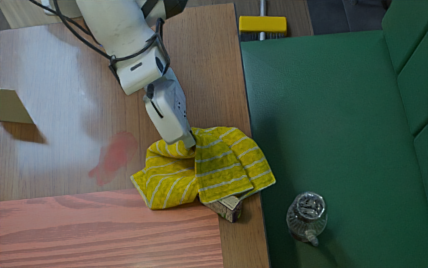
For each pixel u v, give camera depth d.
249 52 1.619
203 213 1.122
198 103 1.227
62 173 1.153
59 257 1.077
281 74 1.587
